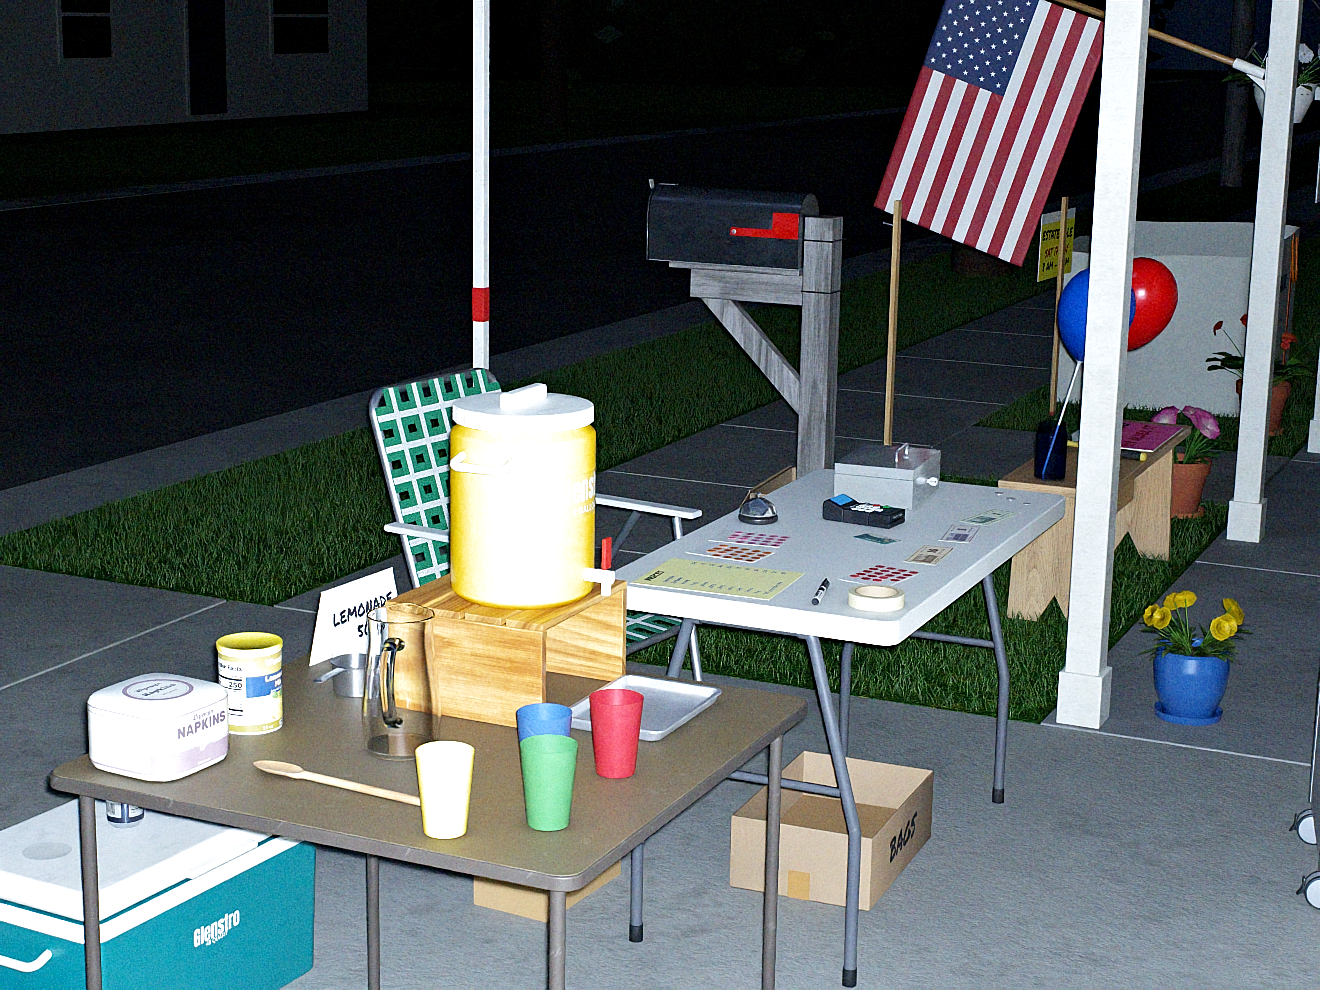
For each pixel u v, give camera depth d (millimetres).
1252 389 7719
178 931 3850
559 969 2912
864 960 4321
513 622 3385
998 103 7946
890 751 5539
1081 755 5537
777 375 6590
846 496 4799
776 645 6428
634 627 5225
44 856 3804
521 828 3005
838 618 4011
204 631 6466
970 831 5010
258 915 4049
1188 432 7484
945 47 7989
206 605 6741
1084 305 6230
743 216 6473
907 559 4428
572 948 4350
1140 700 5989
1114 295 5519
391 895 4590
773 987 3675
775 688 6032
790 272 6456
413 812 3056
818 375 6509
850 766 5007
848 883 4161
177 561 7221
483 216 5694
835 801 4999
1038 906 4598
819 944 4391
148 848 3850
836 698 5955
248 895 4013
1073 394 10488
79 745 5466
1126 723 5793
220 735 3225
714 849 4874
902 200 8165
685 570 4306
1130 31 5379
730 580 4238
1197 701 5765
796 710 3535
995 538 4621
